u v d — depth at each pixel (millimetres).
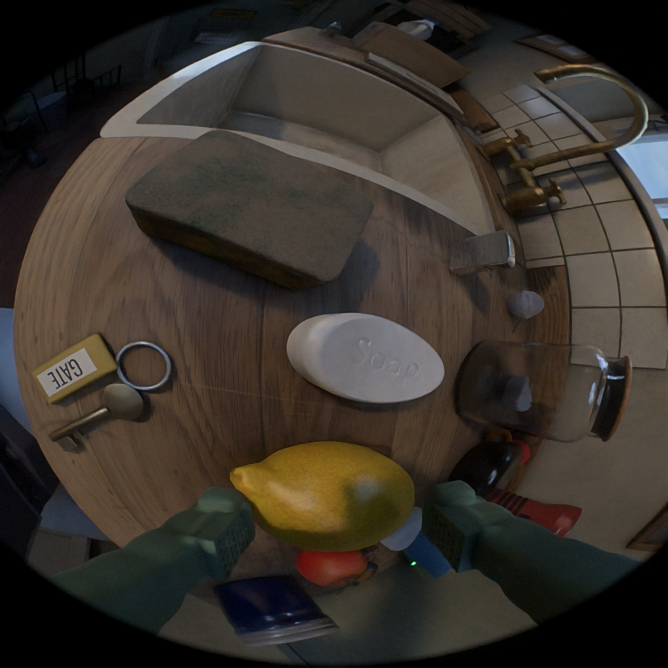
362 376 107
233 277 102
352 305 135
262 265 89
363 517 58
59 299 59
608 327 199
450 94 305
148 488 74
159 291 86
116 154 58
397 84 198
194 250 89
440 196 327
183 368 92
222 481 96
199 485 89
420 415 170
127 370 78
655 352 124
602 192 155
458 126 272
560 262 264
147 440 79
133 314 80
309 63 134
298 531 53
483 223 270
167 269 87
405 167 388
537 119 172
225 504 52
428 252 170
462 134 273
